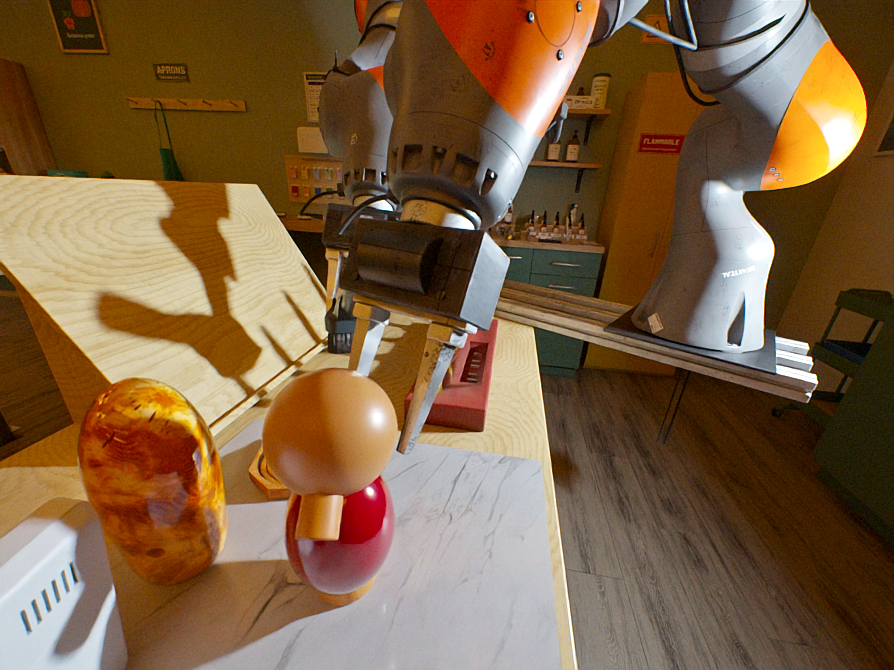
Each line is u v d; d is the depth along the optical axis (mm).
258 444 443
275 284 654
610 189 2500
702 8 464
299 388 216
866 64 2154
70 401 445
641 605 1142
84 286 389
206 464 271
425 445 457
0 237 344
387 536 260
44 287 358
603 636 1056
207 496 275
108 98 2921
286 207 3034
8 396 1997
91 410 232
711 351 677
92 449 228
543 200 2708
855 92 515
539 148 2583
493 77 224
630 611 1124
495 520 358
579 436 1934
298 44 2571
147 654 244
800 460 1846
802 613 1146
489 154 235
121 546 255
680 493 1592
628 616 1110
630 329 768
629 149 2166
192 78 2766
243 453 427
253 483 385
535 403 565
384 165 489
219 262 562
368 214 486
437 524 350
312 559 236
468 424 487
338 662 245
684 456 1827
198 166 3018
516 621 275
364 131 489
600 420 2085
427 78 231
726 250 649
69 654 184
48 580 163
